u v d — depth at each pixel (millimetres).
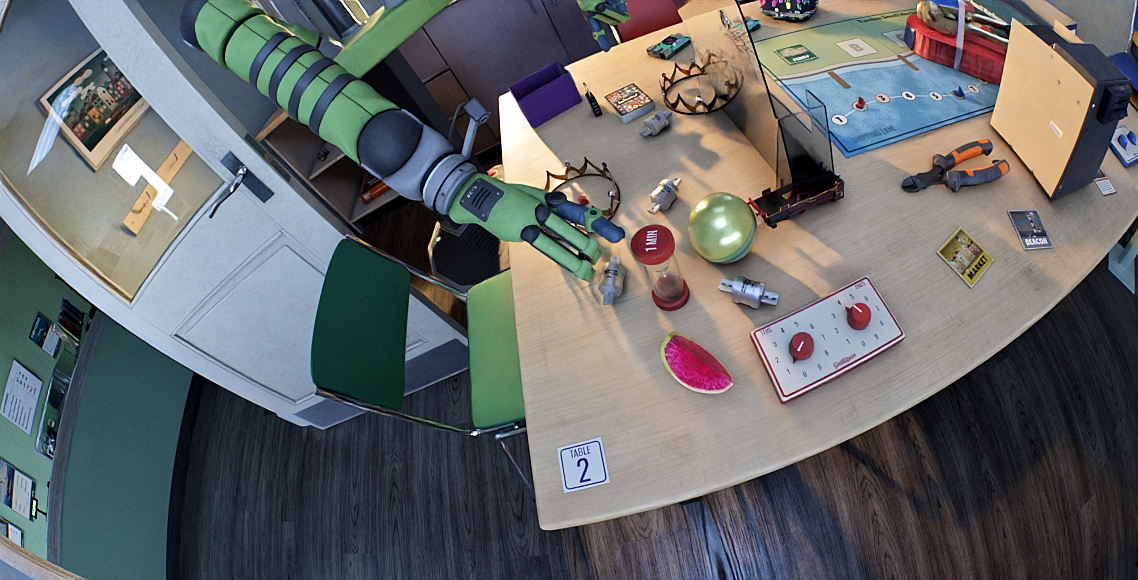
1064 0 526
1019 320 261
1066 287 233
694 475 353
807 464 885
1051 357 617
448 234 1530
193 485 1819
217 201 663
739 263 457
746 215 408
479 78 1746
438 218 1497
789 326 378
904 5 598
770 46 660
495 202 380
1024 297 267
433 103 1243
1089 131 172
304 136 2038
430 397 1477
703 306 447
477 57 1663
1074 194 257
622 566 923
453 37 1567
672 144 608
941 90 448
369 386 691
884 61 530
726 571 817
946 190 377
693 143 592
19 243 1432
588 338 483
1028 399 620
